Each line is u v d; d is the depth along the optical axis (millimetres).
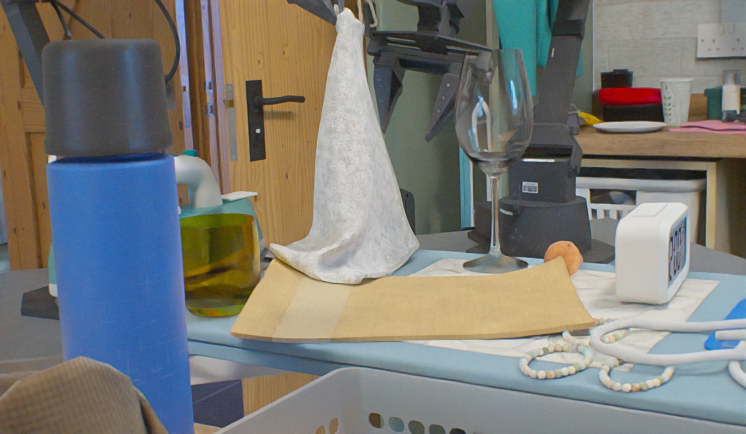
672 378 697
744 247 2431
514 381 715
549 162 1392
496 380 722
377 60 1197
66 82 568
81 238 579
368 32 2424
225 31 2299
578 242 1380
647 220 878
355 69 1015
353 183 992
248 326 833
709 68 2693
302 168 2535
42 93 1235
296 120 2503
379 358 774
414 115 2659
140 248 585
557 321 816
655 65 2766
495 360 751
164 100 599
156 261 593
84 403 235
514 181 1427
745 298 900
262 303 880
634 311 869
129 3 3548
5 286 1375
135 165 578
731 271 1301
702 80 2707
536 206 1367
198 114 3635
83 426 232
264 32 2379
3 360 1034
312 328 838
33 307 1215
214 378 1094
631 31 2785
